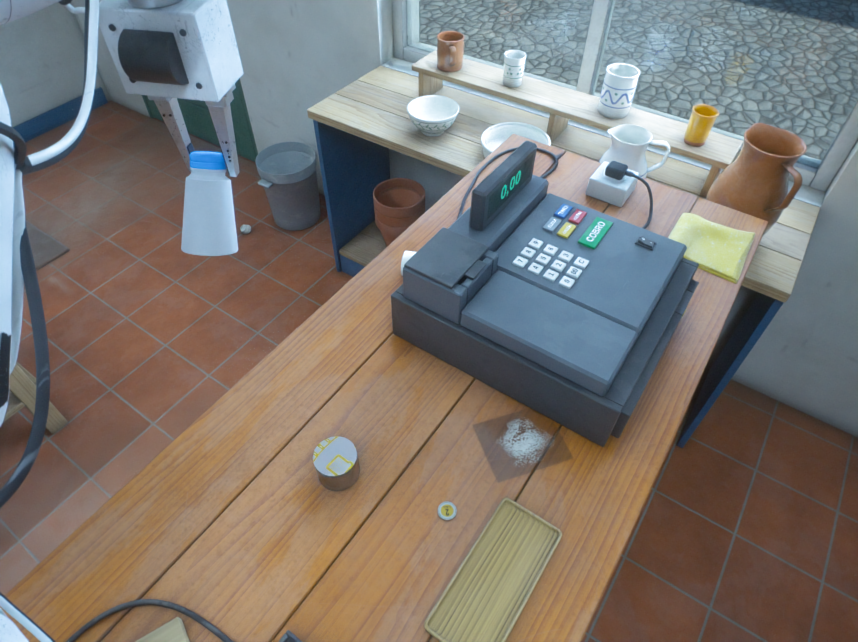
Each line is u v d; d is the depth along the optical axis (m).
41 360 0.264
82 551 0.730
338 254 2.339
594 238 0.930
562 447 0.829
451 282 0.816
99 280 2.390
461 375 0.917
